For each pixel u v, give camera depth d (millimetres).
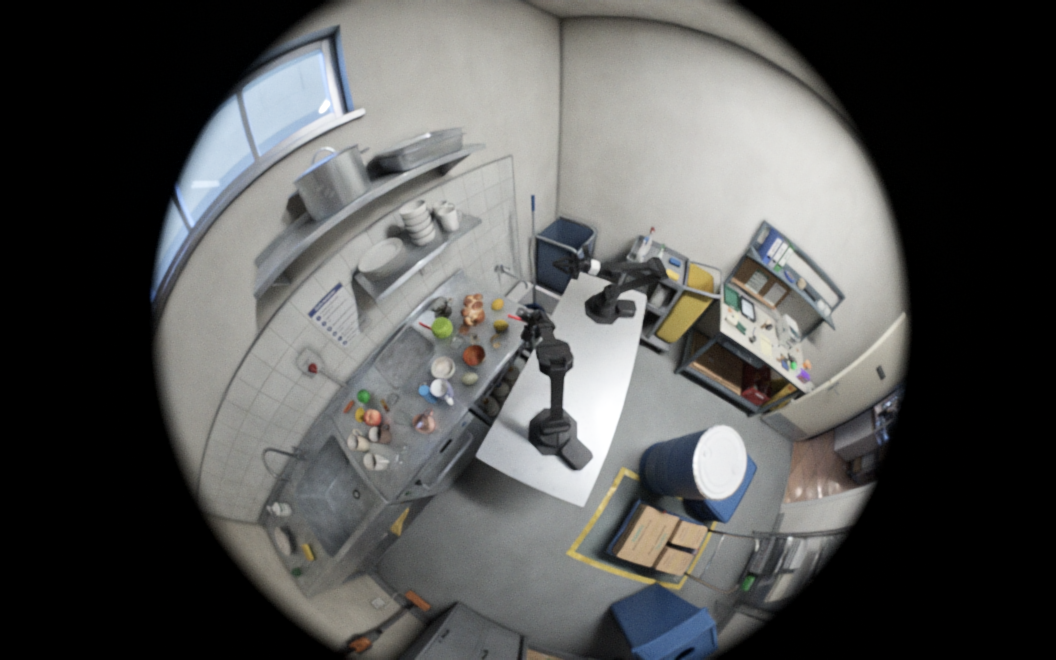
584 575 923
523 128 1135
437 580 858
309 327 653
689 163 1053
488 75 683
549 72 921
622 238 1899
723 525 925
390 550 960
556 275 2096
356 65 239
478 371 1033
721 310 1320
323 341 741
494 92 792
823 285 689
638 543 876
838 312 611
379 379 1000
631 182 1456
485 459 772
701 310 1398
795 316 1049
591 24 520
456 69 548
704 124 767
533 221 1400
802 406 932
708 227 1289
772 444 1231
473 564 995
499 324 1119
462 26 353
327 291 685
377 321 1000
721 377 1600
